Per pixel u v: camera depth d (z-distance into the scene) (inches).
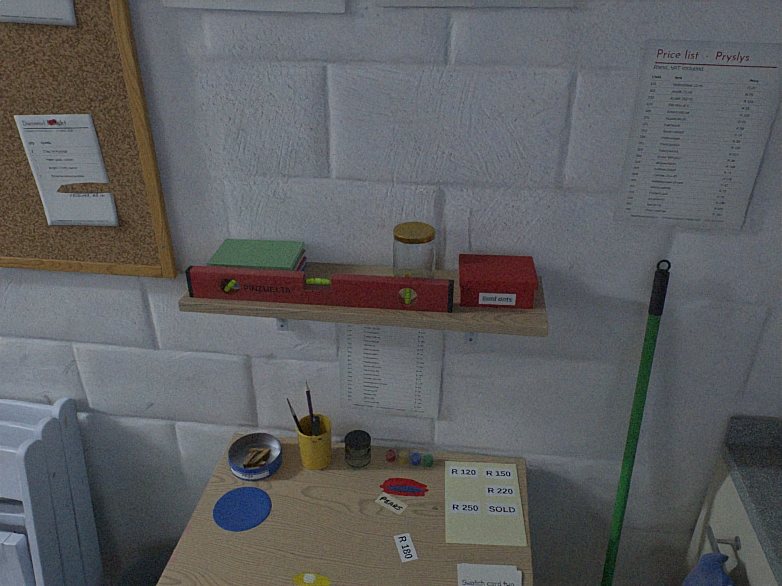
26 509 54.03
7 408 58.80
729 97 39.39
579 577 61.89
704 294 46.21
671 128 40.70
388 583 44.47
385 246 47.49
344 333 51.47
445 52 40.49
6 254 51.47
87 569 62.72
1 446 54.24
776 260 44.26
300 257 46.36
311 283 42.53
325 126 43.86
